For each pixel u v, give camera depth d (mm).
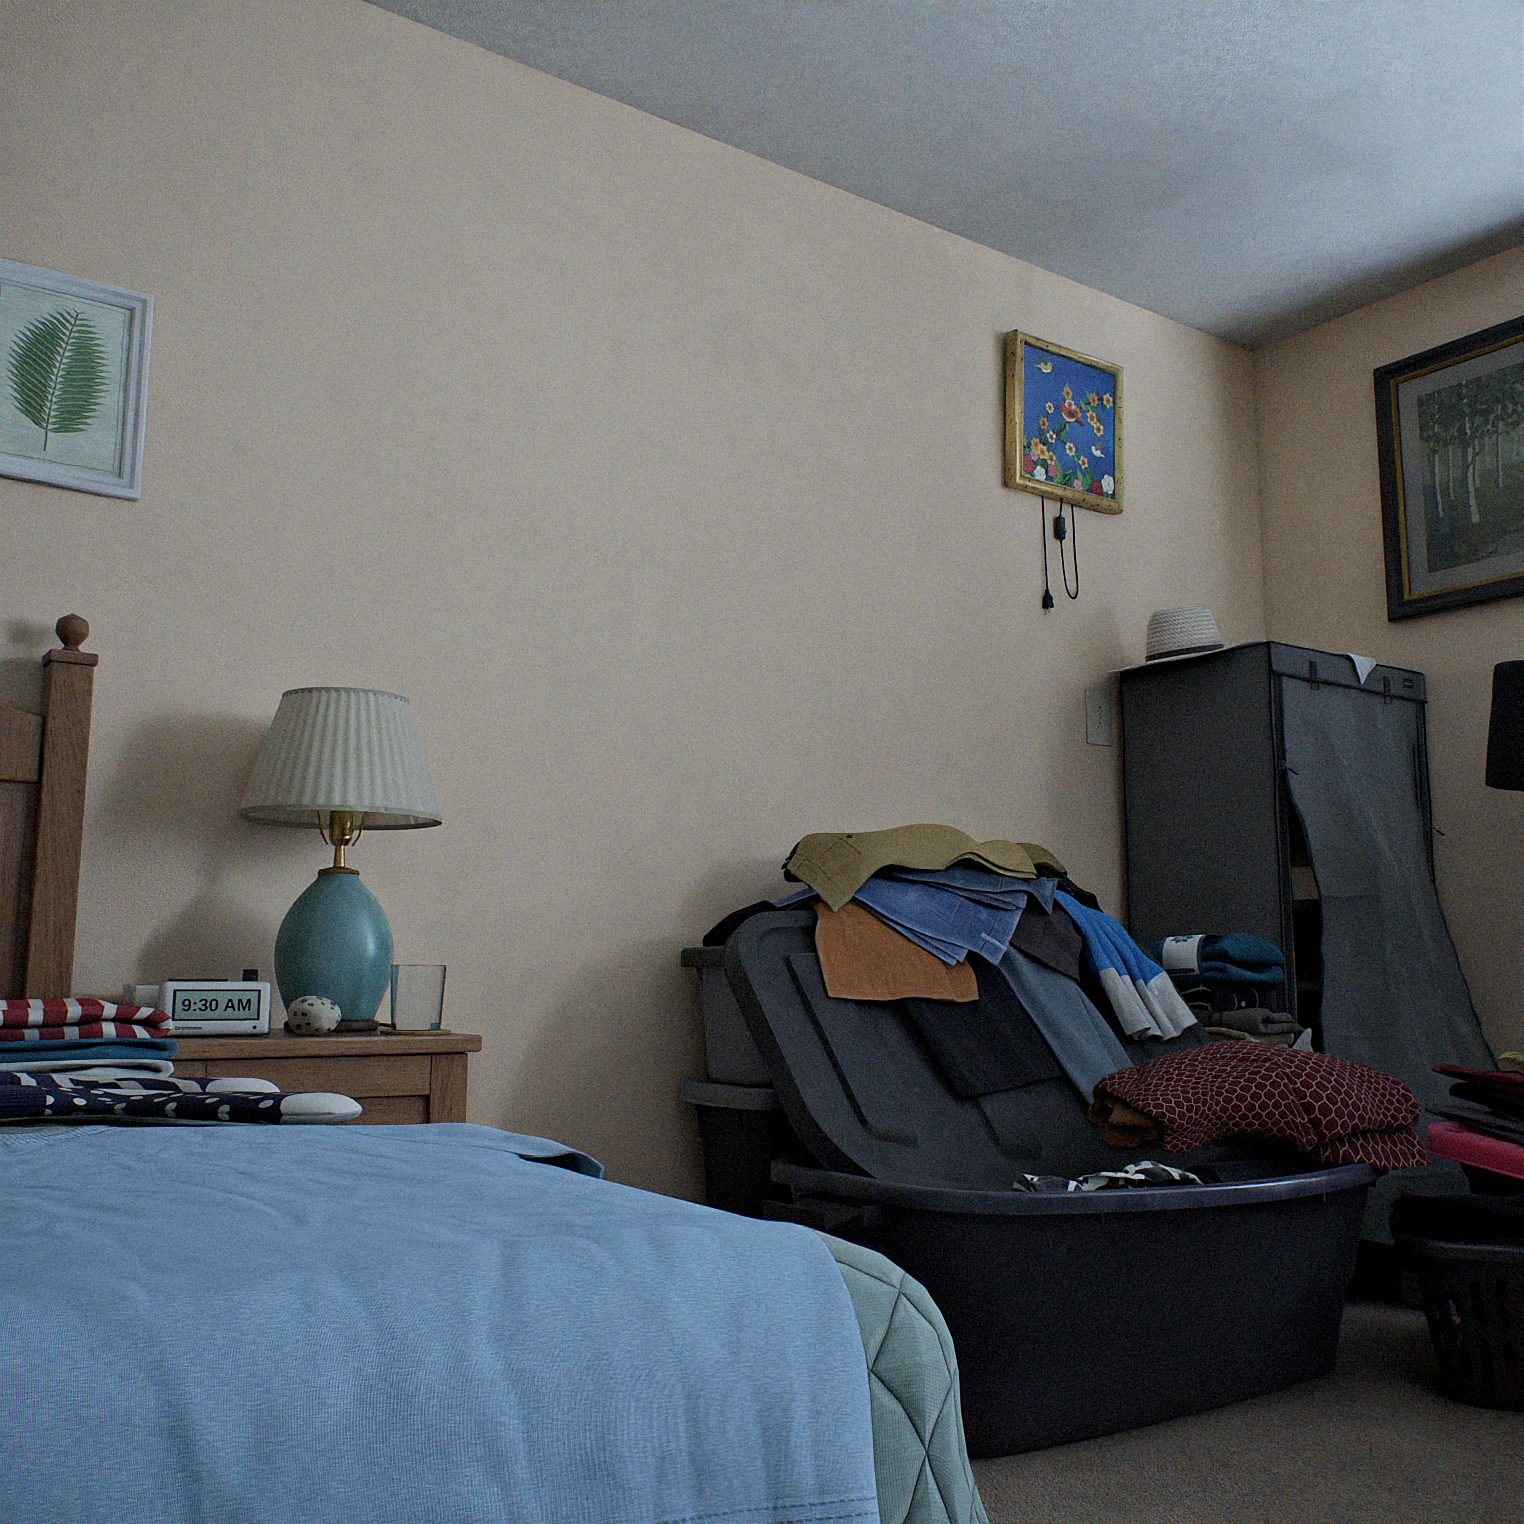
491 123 2838
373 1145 859
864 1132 2376
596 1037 2738
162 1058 1417
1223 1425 2305
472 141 2810
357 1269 478
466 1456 452
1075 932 2957
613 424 2919
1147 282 3788
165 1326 429
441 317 2728
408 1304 468
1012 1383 2135
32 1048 1355
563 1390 476
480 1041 2126
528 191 2869
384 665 2584
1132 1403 2260
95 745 2294
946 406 3464
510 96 2870
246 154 2548
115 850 2293
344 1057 2024
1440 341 3734
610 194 2980
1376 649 3801
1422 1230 2704
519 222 2849
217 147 2519
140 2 2472
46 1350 408
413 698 2608
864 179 3306
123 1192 669
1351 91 2971
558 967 2710
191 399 2443
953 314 3514
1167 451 3924
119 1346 418
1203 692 3447
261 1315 444
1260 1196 2210
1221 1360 2363
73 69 2396
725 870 2949
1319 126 3093
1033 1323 2130
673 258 3053
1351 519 3894
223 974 2365
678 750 2917
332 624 2538
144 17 2473
